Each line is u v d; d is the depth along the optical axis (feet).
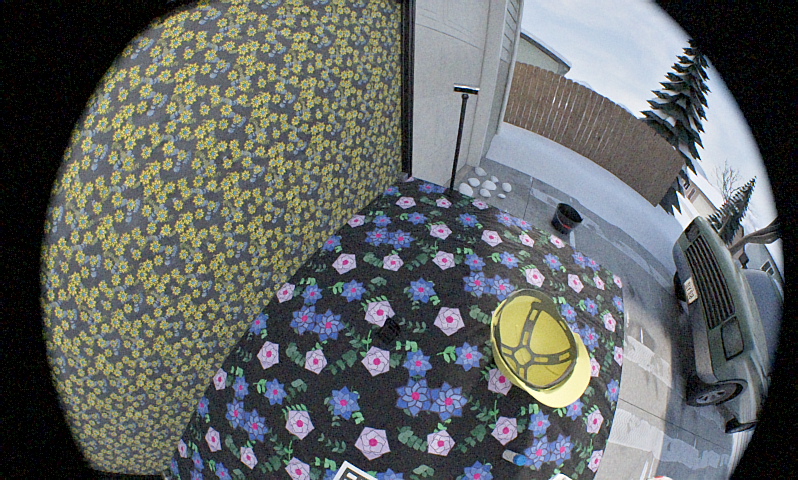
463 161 7.878
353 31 0.925
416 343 1.807
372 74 1.495
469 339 1.827
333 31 0.809
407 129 2.447
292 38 0.640
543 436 1.307
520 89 9.296
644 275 5.380
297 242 2.019
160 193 0.575
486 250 2.392
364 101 1.687
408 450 1.319
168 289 0.854
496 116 7.261
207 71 0.372
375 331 1.858
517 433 1.354
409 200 2.870
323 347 1.758
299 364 1.657
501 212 2.803
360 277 2.163
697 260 2.613
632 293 4.893
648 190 7.975
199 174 0.795
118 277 0.406
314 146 1.568
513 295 1.442
